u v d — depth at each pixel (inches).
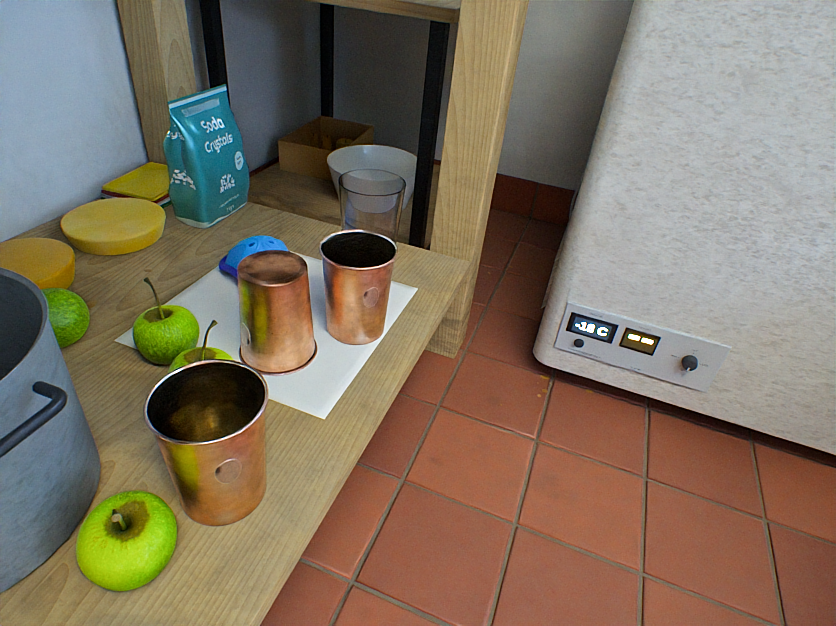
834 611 25.21
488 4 25.18
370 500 27.82
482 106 27.70
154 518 15.29
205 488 16.13
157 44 32.88
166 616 15.22
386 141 58.40
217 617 15.32
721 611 24.74
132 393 21.83
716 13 22.51
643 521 28.36
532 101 50.85
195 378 17.39
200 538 17.16
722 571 26.34
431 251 33.31
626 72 24.95
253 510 18.03
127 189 33.89
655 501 29.29
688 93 24.35
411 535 26.42
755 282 27.55
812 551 27.66
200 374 17.41
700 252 27.78
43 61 29.85
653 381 32.74
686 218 27.16
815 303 27.02
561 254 31.47
